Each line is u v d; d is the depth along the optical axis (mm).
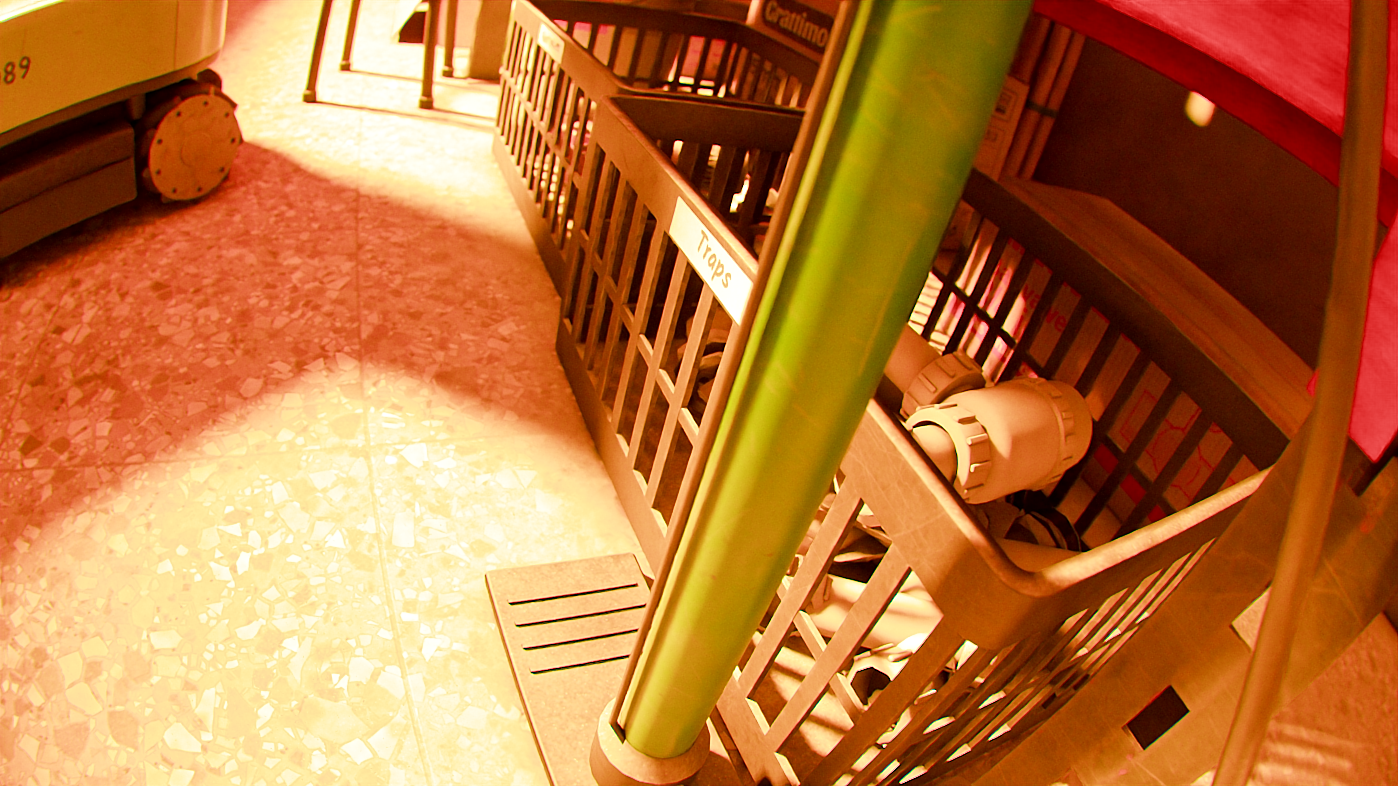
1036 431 365
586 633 357
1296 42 111
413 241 642
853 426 174
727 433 184
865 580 447
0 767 176
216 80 607
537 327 581
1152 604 321
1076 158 979
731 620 212
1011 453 353
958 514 207
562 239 609
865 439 240
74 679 239
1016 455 355
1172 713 190
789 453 173
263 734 270
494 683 335
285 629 319
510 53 768
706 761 316
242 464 391
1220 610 150
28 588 260
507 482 445
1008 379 538
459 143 852
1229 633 147
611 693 334
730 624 213
